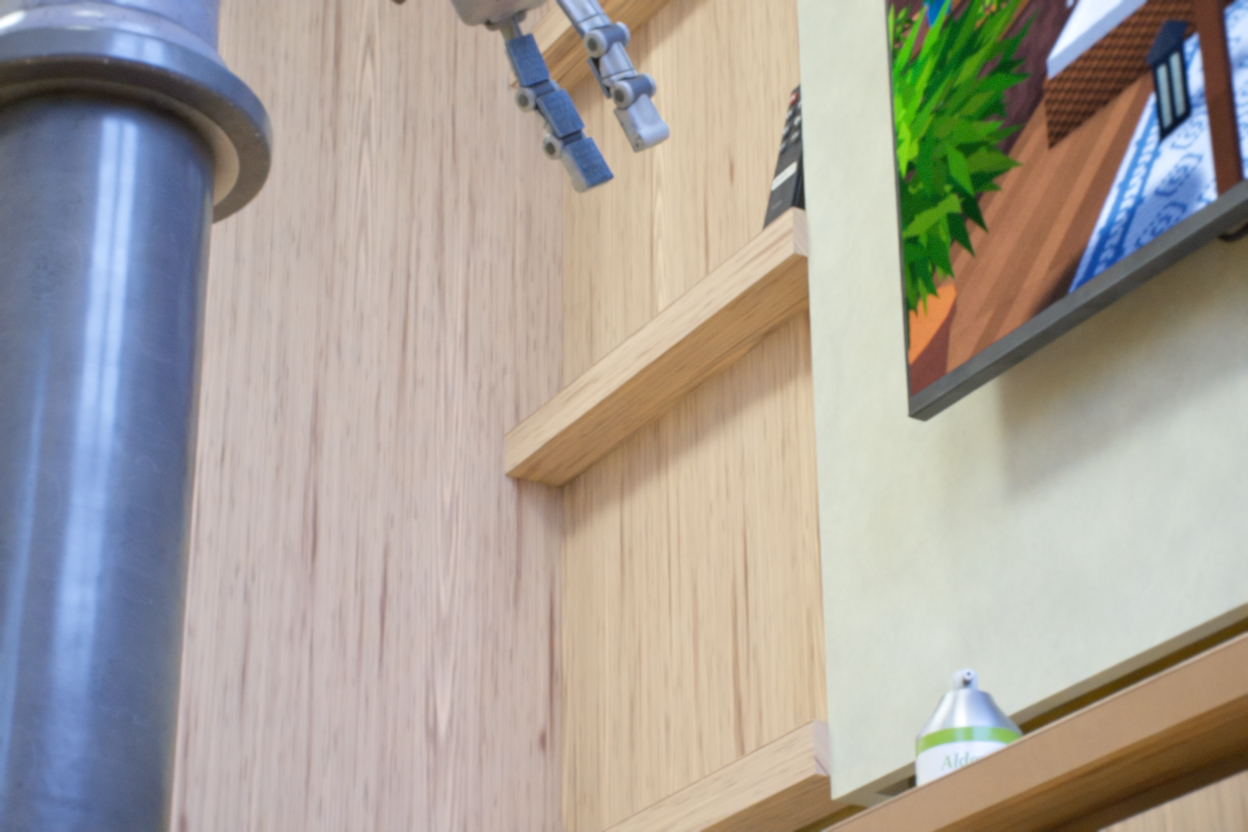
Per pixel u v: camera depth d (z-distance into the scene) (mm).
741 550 2410
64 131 1268
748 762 2197
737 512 2430
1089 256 1865
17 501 1186
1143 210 1824
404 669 2561
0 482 1192
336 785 2477
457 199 2811
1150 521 1850
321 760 2479
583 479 2704
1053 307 1888
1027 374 2008
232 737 2441
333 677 2518
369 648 2550
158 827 1167
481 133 2861
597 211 2808
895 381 2159
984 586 1997
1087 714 1034
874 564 2128
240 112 1297
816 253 2307
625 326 2698
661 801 2303
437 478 2664
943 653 2023
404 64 2842
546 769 2602
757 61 2581
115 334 1229
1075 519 1921
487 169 2847
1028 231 1933
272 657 2493
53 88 1274
